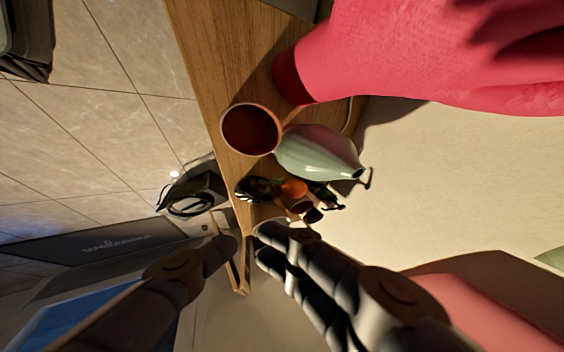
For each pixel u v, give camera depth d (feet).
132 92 1.598
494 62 0.208
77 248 2.792
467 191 0.596
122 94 1.579
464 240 0.640
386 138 0.840
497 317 0.463
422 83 0.290
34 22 1.004
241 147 0.704
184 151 2.282
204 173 2.613
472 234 0.613
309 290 0.164
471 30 0.191
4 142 1.496
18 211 1.983
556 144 0.413
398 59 0.263
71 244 2.675
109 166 2.024
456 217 0.646
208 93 0.544
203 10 0.405
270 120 0.595
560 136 0.406
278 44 0.522
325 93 0.474
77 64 1.333
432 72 0.261
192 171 2.591
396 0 0.199
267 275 3.372
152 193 2.593
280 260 0.215
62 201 2.109
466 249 0.642
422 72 0.267
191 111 1.939
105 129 1.730
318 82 0.434
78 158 1.826
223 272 3.364
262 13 0.453
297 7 0.924
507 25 0.171
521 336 0.428
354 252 1.359
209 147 2.395
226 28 0.446
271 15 0.463
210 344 2.300
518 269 0.527
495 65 0.209
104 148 1.857
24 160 1.649
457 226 0.650
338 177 0.555
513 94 0.227
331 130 0.575
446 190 0.655
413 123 0.706
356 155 0.528
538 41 0.176
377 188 0.973
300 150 0.576
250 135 0.733
